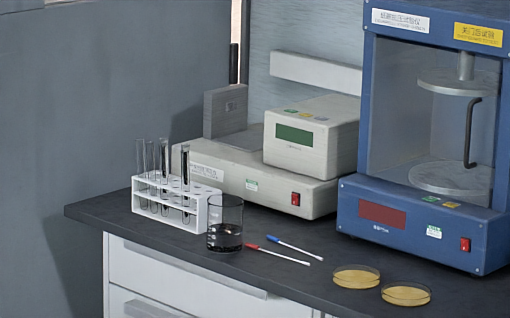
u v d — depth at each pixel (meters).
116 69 2.919
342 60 3.041
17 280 2.832
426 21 2.426
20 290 2.844
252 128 3.040
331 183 2.684
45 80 2.774
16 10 2.678
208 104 2.918
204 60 3.123
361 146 2.599
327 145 2.649
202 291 2.659
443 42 2.410
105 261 2.850
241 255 2.501
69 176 2.881
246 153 2.846
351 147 2.710
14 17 2.678
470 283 2.397
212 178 2.824
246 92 2.991
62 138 2.843
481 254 2.383
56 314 2.939
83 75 2.850
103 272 2.863
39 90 2.767
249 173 2.748
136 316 2.759
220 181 2.810
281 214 2.733
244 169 2.756
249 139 2.937
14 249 2.808
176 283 2.707
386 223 2.516
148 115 3.023
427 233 2.455
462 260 2.414
